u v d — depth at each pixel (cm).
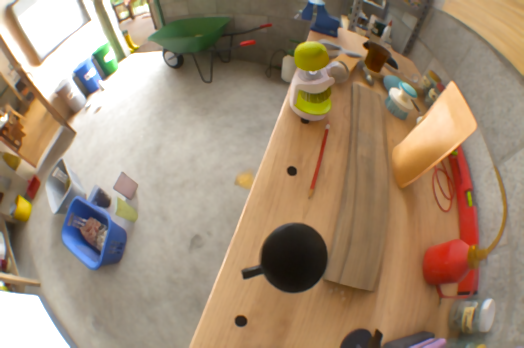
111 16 163.4
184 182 125.8
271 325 19.2
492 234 13.0
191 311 86.9
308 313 19.7
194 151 137.5
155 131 148.9
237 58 198.0
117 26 185.7
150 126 152.2
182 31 165.1
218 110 157.1
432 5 30.8
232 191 122.4
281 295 21.2
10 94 220.6
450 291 16.4
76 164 136.5
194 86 176.0
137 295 88.5
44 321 45.8
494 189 14.8
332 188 28.1
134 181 126.6
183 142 141.9
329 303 20.1
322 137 32.8
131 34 318.6
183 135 145.2
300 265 16.1
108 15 157.1
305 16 57.3
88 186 124.6
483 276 11.7
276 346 17.7
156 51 233.3
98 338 66.5
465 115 12.0
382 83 43.3
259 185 28.6
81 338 61.8
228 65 193.2
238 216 114.7
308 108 33.4
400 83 31.6
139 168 131.8
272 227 25.6
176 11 152.7
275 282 15.4
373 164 28.0
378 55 40.4
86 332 66.1
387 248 22.9
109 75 214.1
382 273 21.2
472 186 23.0
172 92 173.7
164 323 81.6
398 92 34.9
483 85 17.0
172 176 128.1
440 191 26.7
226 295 21.3
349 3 97.6
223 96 165.9
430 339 10.9
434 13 31.6
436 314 15.2
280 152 31.3
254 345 17.8
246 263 23.3
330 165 30.0
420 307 16.9
